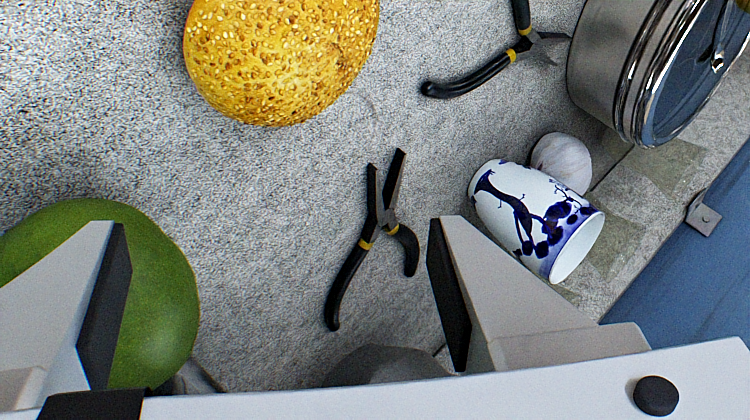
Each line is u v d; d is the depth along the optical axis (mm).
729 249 676
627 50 422
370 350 416
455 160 398
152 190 205
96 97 167
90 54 158
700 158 712
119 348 149
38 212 152
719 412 86
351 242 345
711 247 675
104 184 184
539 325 114
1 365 73
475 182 425
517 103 427
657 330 613
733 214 702
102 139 176
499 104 407
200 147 217
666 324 618
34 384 69
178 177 214
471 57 350
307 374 375
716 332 620
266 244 280
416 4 285
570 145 470
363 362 401
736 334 621
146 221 173
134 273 156
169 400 63
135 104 181
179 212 222
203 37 175
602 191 670
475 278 122
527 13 358
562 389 83
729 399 89
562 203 409
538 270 409
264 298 299
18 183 156
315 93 209
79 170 173
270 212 272
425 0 289
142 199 202
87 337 85
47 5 140
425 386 77
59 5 143
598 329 112
